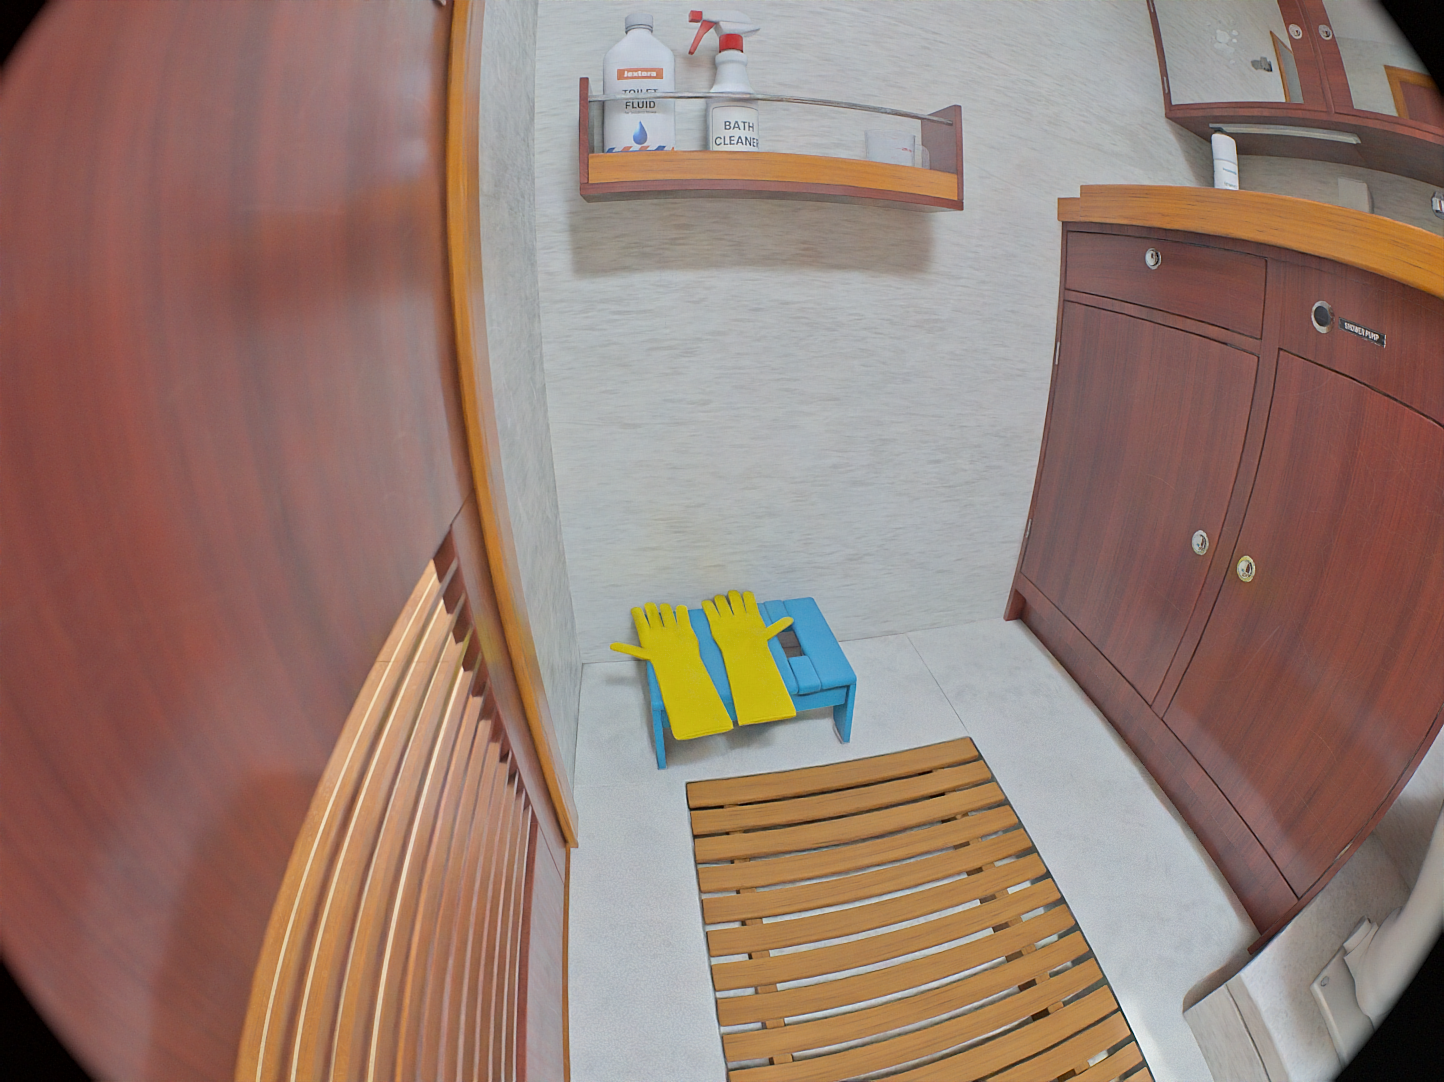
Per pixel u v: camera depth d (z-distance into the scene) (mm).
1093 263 758
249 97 120
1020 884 638
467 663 461
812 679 820
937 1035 413
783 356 874
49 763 51
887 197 680
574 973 513
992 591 1122
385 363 291
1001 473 1008
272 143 146
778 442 931
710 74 677
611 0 604
